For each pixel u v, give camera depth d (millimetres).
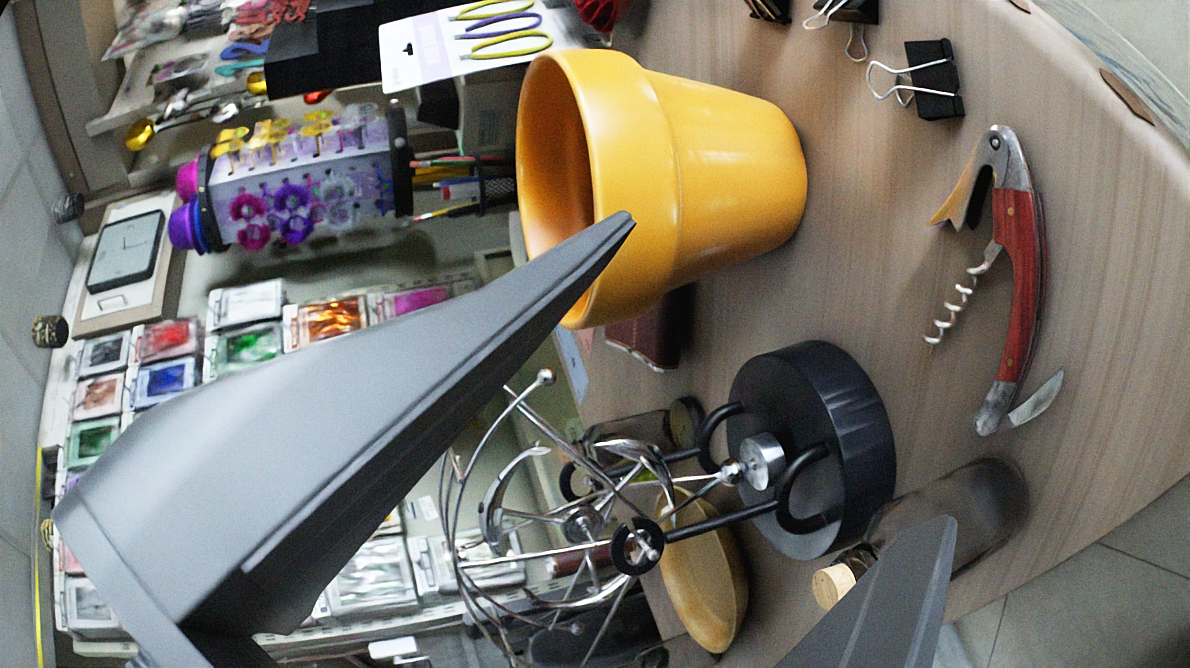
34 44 1131
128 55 2164
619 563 255
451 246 2068
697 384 480
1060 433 182
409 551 1363
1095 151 147
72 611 922
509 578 1279
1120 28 624
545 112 342
